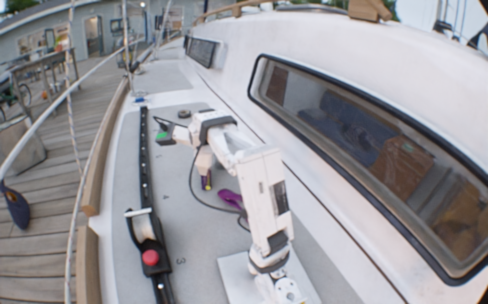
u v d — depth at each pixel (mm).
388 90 327
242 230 405
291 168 595
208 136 299
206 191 493
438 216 1401
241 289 286
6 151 853
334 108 3489
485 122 147
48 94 1710
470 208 903
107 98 2428
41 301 413
